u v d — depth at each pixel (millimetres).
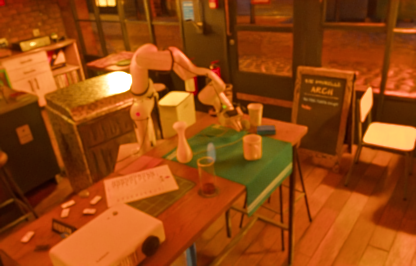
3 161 2472
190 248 2108
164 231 1286
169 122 3968
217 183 1523
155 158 1757
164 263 1153
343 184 3082
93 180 2843
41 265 1195
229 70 4217
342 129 3111
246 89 4207
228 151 1752
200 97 1750
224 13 3922
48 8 5621
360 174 3189
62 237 1215
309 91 3225
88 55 5835
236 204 2979
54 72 5536
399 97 3177
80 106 2637
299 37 3542
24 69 5014
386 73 3164
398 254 2352
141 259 1141
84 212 1418
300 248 2480
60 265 1095
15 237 1335
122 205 1285
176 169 1655
